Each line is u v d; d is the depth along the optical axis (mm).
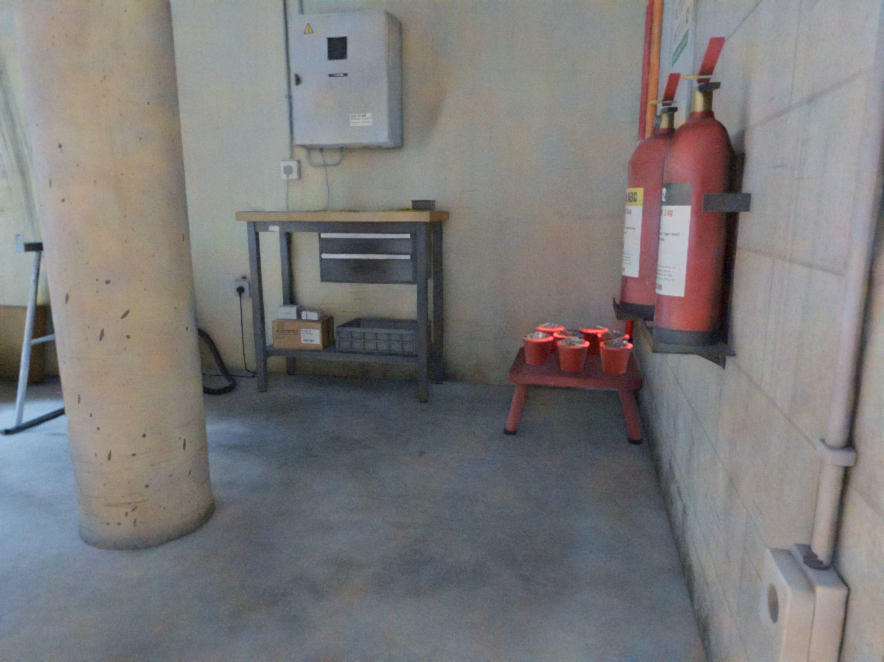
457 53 2834
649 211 1389
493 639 1273
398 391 2991
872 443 576
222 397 2902
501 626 1312
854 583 601
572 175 2832
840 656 625
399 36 2841
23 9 1373
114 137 1430
